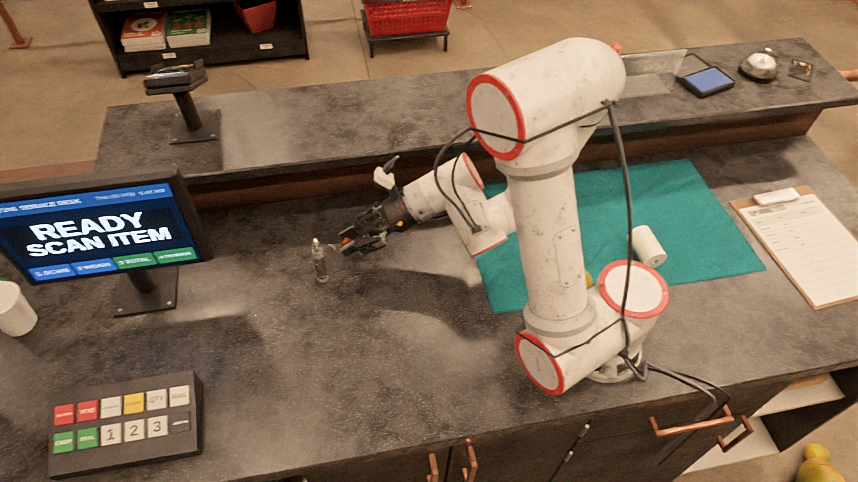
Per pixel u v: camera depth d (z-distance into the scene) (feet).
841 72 5.337
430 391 3.547
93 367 3.592
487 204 3.661
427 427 3.408
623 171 2.639
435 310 3.906
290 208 4.440
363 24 10.697
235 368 3.611
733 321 3.903
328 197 4.519
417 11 10.110
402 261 4.153
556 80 2.369
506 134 2.433
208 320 3.818
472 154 4.515
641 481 5.379
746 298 4.021
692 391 3.583
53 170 4.000
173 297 3.899
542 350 3.005
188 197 3.221
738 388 3.683
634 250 4.176
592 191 4.619
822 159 4.921
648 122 4.325
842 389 5.039
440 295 3.981
